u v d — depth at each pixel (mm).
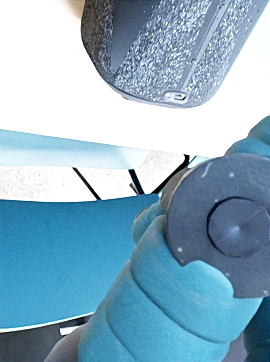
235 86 350
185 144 401
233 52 195
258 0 177
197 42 179
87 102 294
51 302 502
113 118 320
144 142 366
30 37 236
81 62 264
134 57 179
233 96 374
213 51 187
